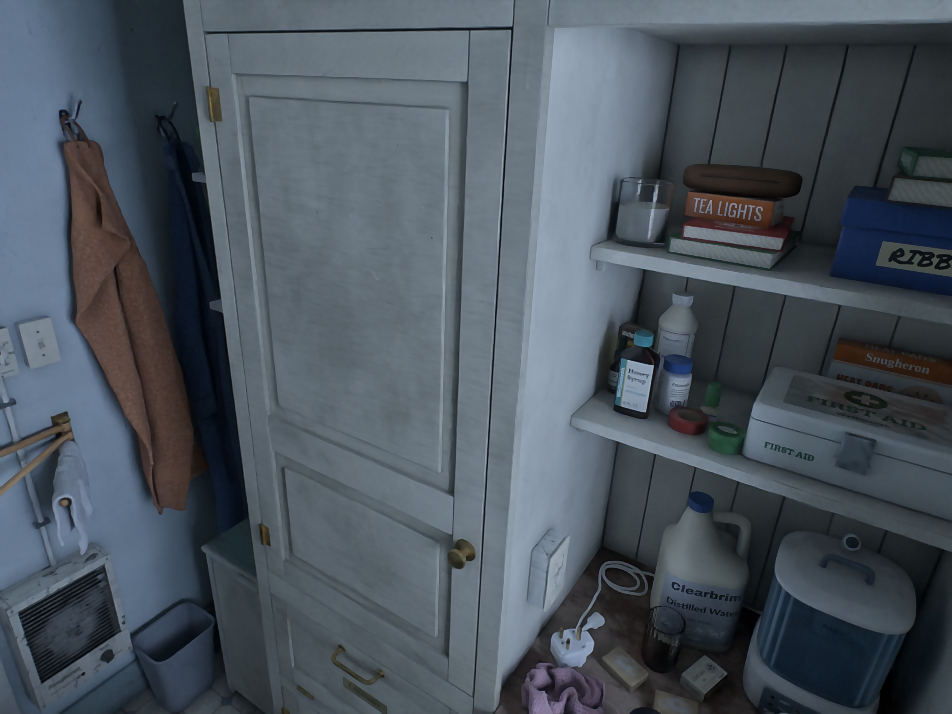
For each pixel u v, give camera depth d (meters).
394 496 0.971
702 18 0.536
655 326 1.159
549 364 0.862
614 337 1.086
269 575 1.273
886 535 1.050
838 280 0.764
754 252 0.800
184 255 1.623
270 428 1.102
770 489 0.850
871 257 0.751
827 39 0.822
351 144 0.797
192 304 1.653
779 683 0.973
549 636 1.148
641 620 1.194
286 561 1.222
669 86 1.001
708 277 0.806
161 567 1.940
